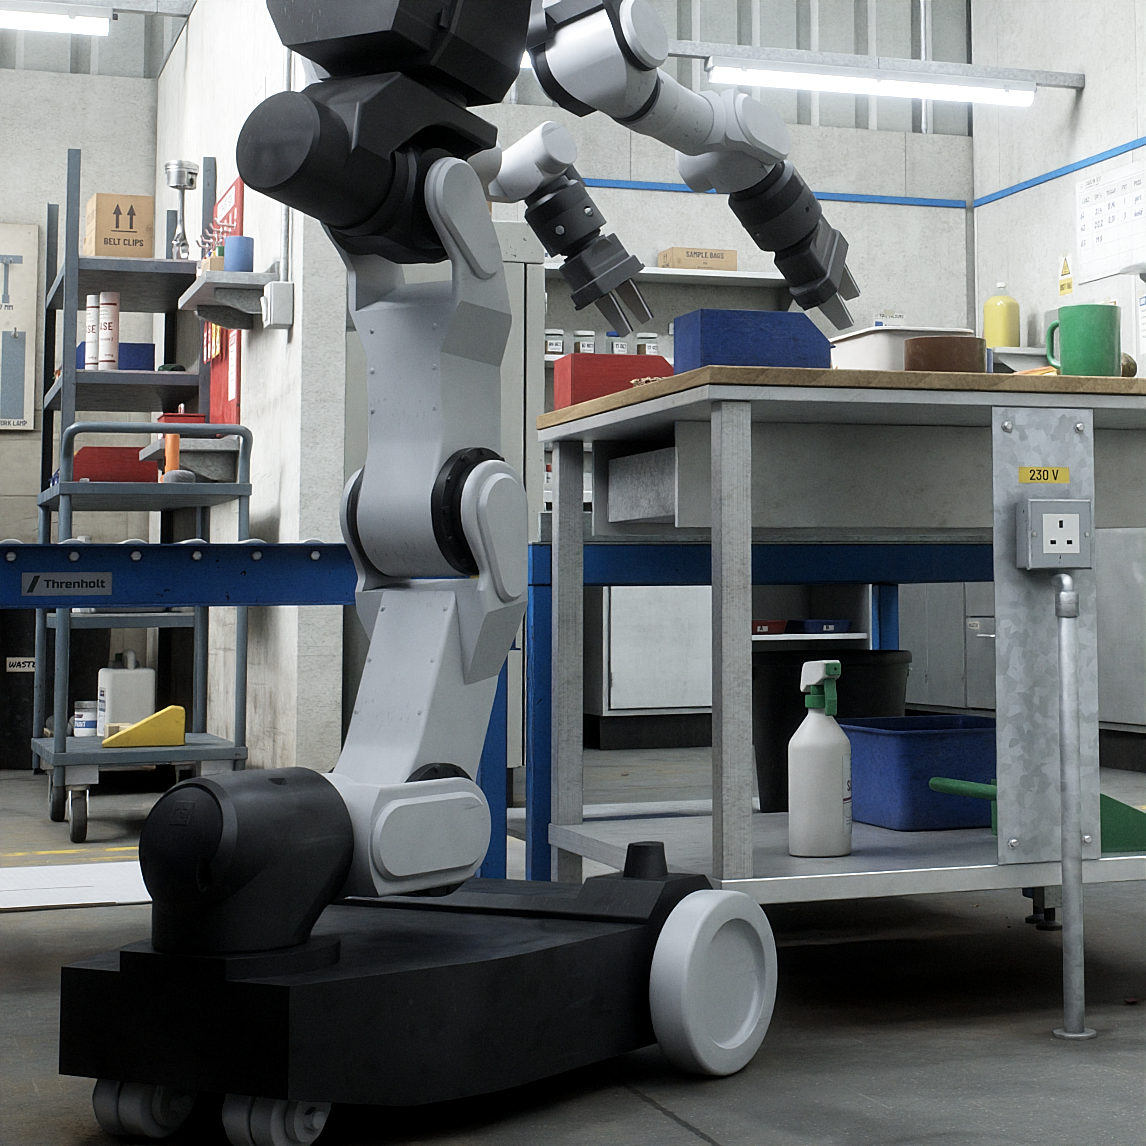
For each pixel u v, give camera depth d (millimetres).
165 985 2287
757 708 4006
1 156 8294
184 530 7326
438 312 2620
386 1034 2281
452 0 2591
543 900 2683
